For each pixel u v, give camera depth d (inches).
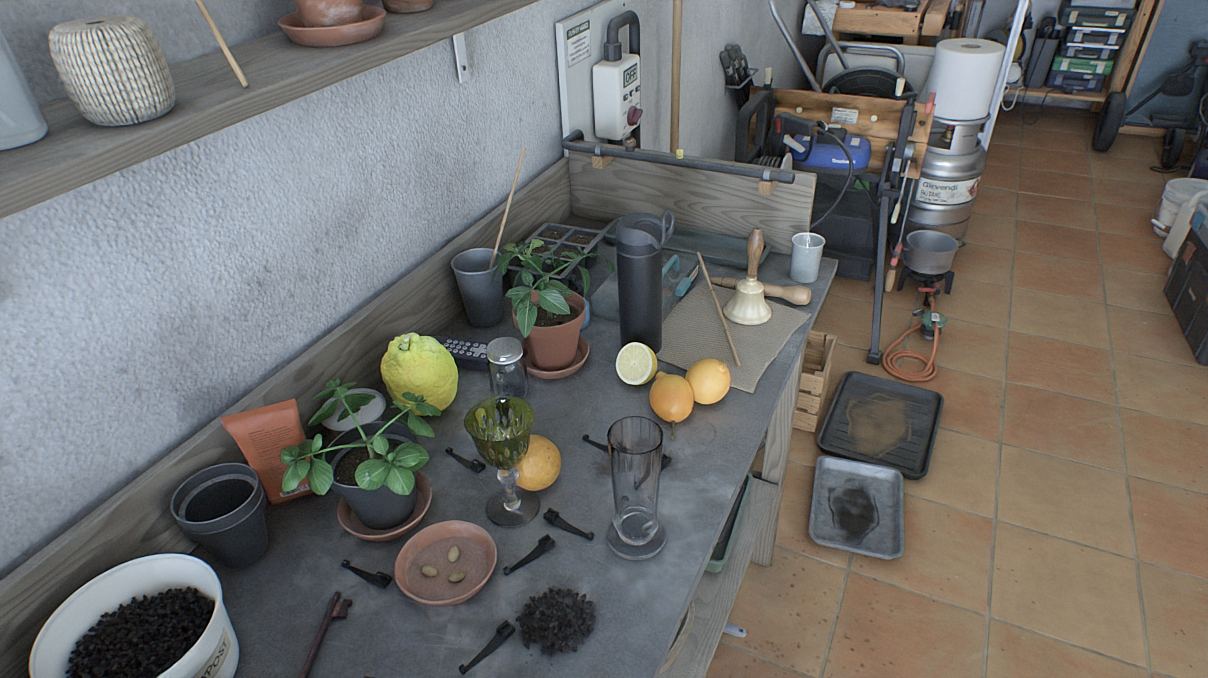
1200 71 152.57
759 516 63.56
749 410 41.76
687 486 37.22
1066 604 69.16
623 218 42.19
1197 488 80.08
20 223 26.51
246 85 26.36
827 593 71.01
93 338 29.85
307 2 30.49
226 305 35.22
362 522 35.41
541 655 29.99
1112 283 114.13
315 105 37.21
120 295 30.46
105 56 22.09
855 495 80.71
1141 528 75.98
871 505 79.49
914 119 94.22
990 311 109.05
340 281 41.73
